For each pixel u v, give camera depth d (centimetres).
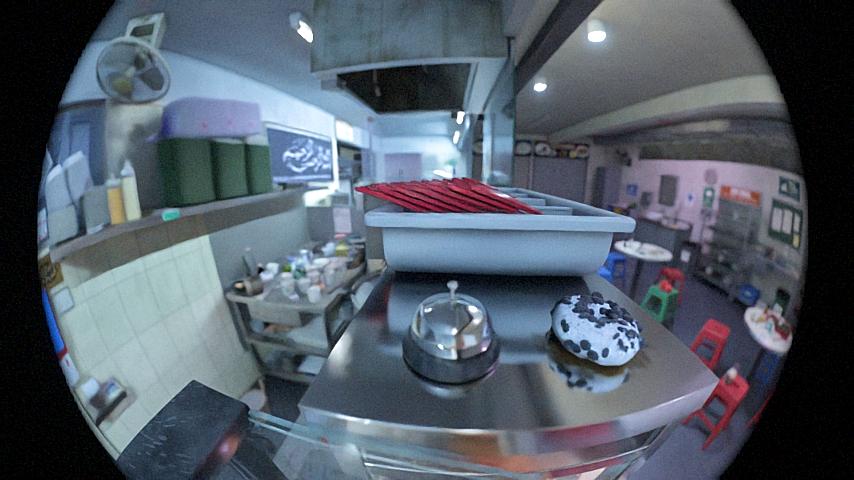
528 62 84.0
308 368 157.2
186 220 111.7
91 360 39.2
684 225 328.6
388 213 26.4
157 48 55.4
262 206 180.0
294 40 109.6
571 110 364.4
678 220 352.3
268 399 145.0
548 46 68.9
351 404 13.5
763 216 153.4
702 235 295.3
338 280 167.4
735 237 199.9
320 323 162.7
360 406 13.4
